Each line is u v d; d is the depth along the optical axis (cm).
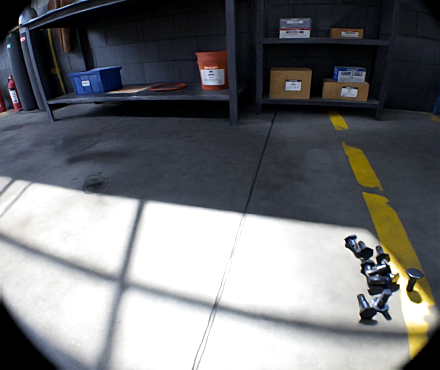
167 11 190.1
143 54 215.2
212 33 191.3
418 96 172.1
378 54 166.5
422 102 173.3
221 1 174.2
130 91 185.0
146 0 161.7
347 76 157.9
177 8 184.5
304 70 159.8
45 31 226.4
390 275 48.5
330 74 183.9
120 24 205.3
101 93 192.3
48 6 203.1
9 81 259.4
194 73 212.8
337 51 174.2
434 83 163.4
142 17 197.6
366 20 157.4
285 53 185.0
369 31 160.3
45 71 233.7
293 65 188.1
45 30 225.8
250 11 173.6
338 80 160.3
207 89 169.7
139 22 200.5
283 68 176.1
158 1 170.1
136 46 212.8
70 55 234.6
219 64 158.2
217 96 149.8
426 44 151.7
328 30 168.3
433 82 163.3
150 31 202.6
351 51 171.1
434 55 153.4
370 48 166.1
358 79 157.6
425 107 174.4
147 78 226.9
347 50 171.6
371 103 151.8
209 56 155.3
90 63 231.3
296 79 161.7
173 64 213.3
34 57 169.6
